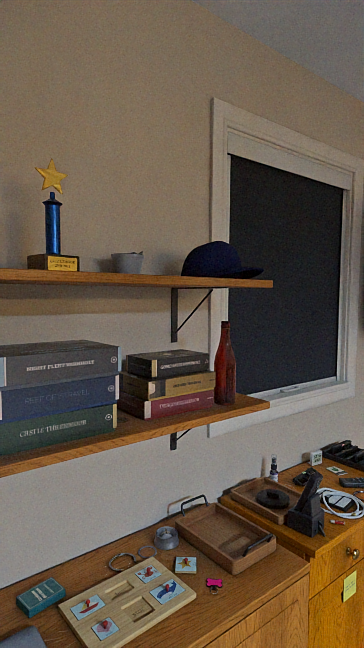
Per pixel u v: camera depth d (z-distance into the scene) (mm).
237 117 1434
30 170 1020
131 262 1083
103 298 1166
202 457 1446
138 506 1286
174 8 1259
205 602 982
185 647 859
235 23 1403
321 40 1493
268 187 1621
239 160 1512
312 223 1818
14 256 1008
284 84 1599
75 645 862
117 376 932
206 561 1131
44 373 821
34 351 847
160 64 1239
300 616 1114
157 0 1219
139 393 1039
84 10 1083
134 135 1197
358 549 1380
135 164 1205
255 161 1532
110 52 1135
